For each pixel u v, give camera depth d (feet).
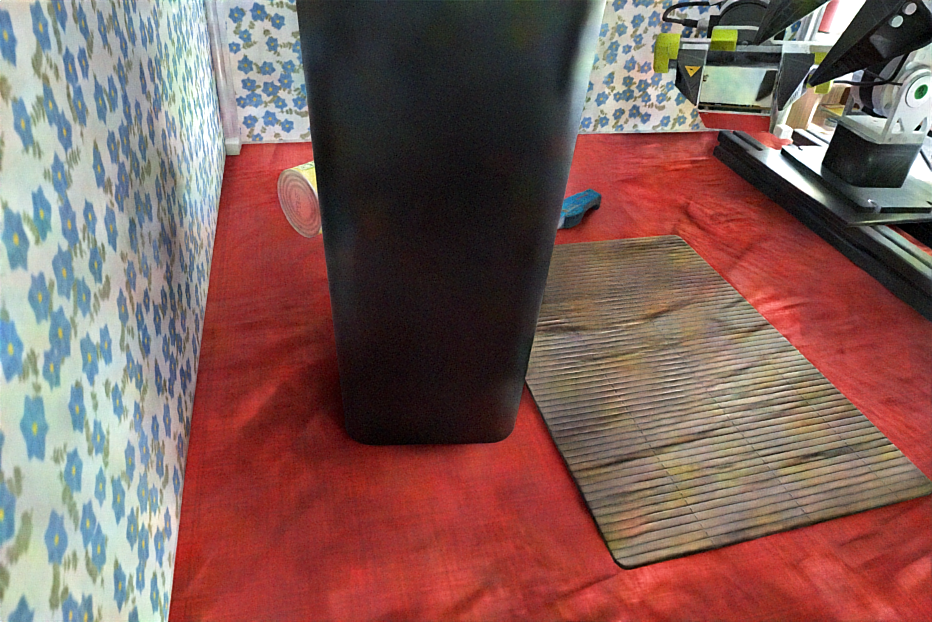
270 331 1.872
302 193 2.223
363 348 1.363
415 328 1.344
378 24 0.984
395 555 1.317
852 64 1.134
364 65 1.019
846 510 1.467
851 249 2.436
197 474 1.445
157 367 1.287
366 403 1.460
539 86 1.065
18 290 0.697
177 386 1.455
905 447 1.661
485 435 1.559
